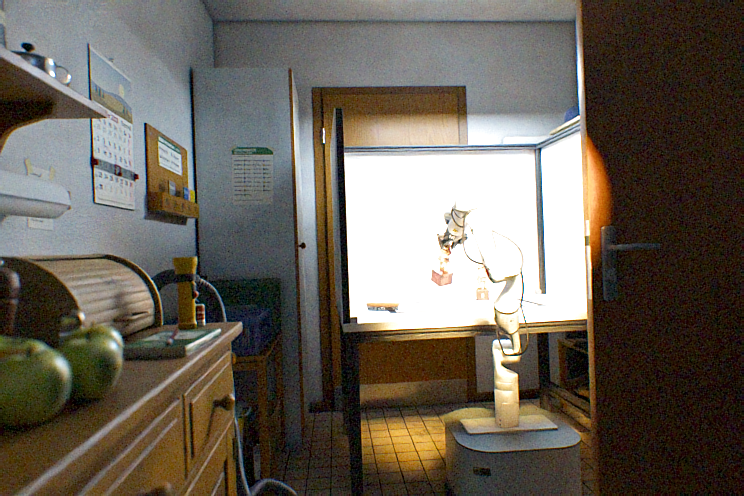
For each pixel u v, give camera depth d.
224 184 2.561
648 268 1.477
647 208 1.477
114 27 1.663
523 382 3.270
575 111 2.981
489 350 3.252
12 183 0.895
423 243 2.854
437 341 3.197
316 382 3.161
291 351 2.586
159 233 2.021
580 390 2.791
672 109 1.481
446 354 3.202
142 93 1.891
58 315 0.805
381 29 3.202
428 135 3.197
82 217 1.404
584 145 1.482
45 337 0.803
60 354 0.557
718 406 1.486
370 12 3.073
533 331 2.120
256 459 2.003
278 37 3.148
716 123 1.487
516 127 3.272
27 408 0.478
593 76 1.470
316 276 3.163
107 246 1.553
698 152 1.484
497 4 3.030
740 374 1.489
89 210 1.446
